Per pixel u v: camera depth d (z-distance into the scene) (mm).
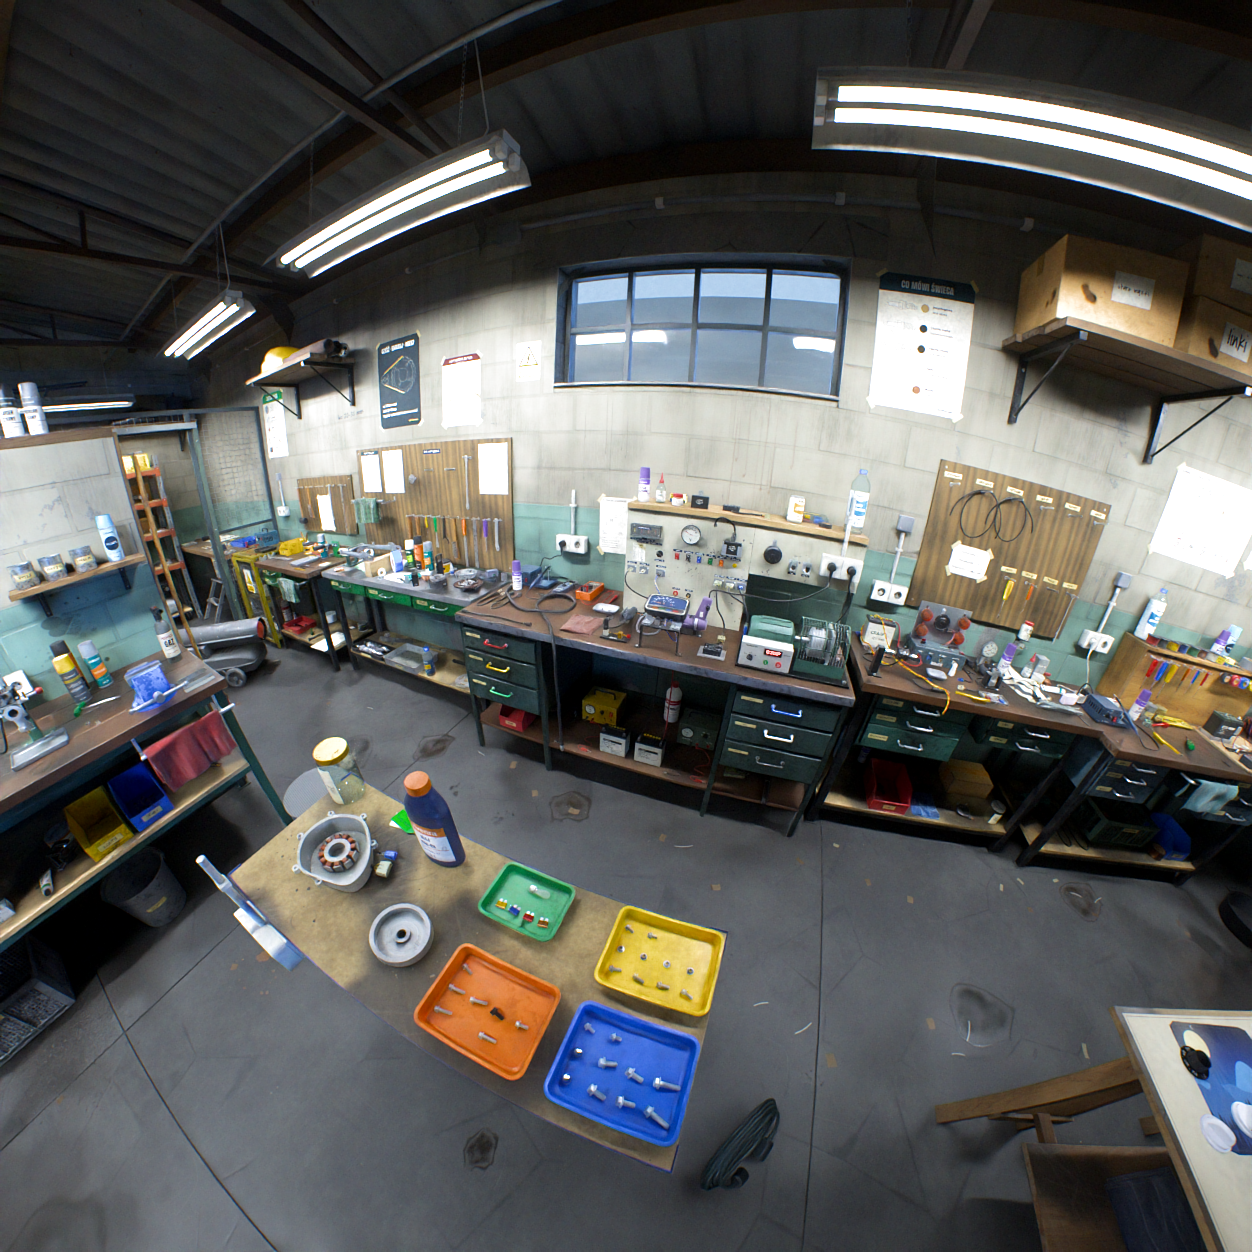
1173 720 1132
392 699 2566
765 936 1297
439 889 669
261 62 580
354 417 2362
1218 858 1107
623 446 1884
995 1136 554
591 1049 441
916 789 1779
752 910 1405
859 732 1540
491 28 544
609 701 2174
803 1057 882
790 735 1505
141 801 940
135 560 1021
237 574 2850
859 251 1149
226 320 1432
